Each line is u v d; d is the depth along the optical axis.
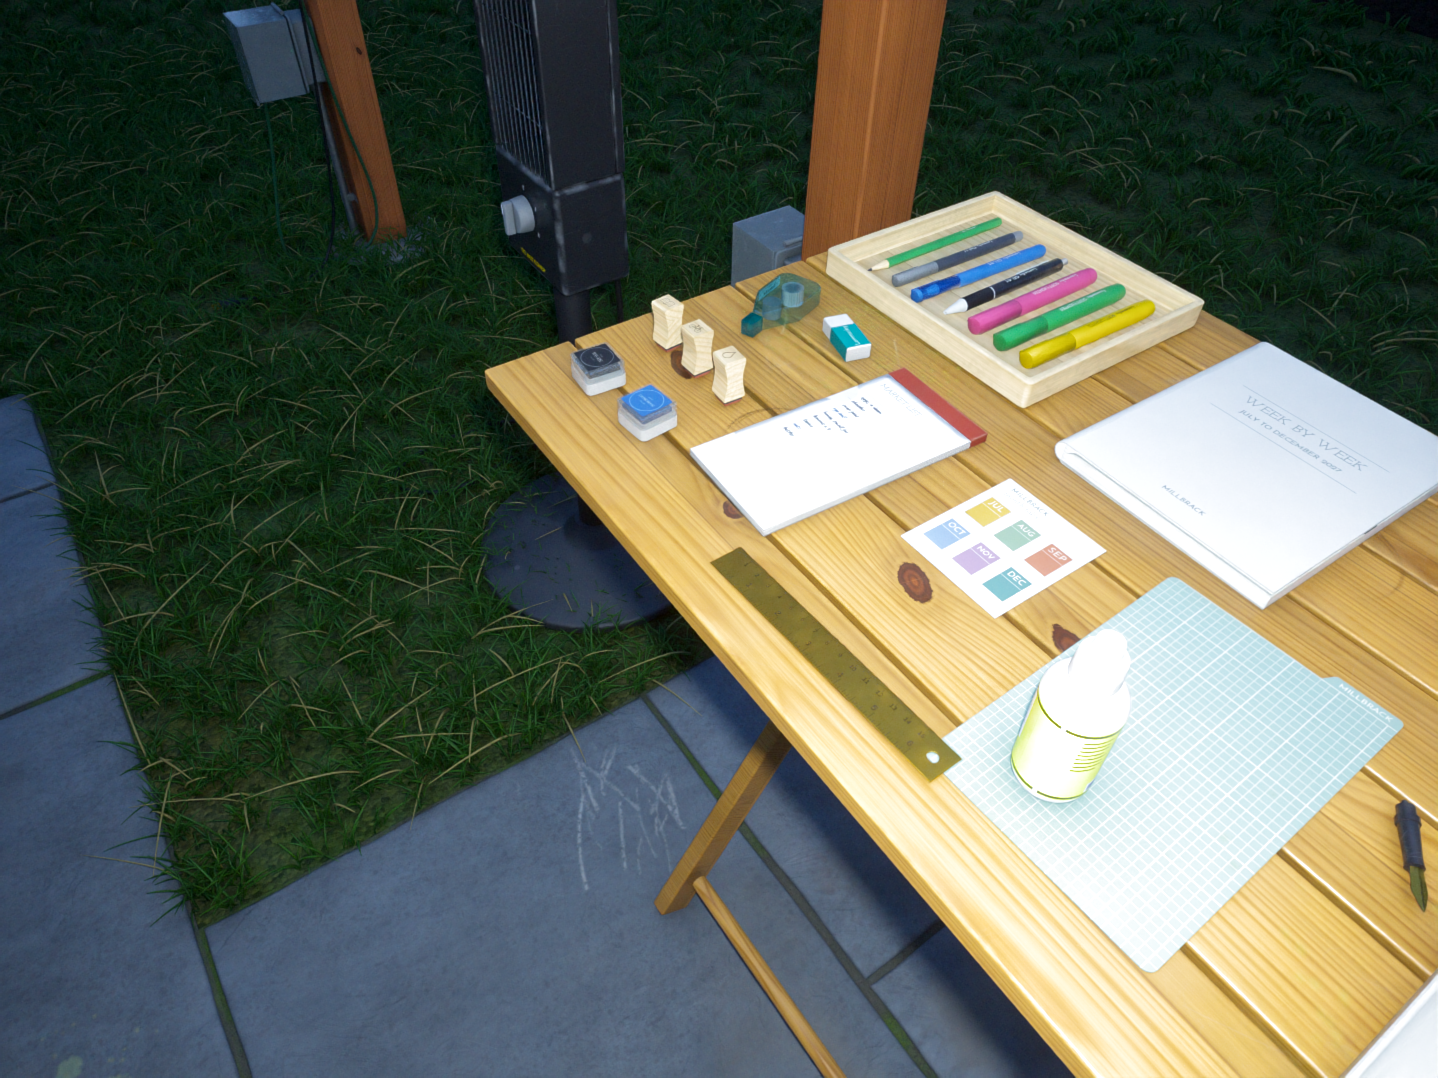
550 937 1.100
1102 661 0.390
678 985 1.065
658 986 1.064
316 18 1.852
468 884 1.142
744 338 0.716
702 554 0.559
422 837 1.183
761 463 0.607
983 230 0.819
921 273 0.760
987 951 0.401
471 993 1.056
